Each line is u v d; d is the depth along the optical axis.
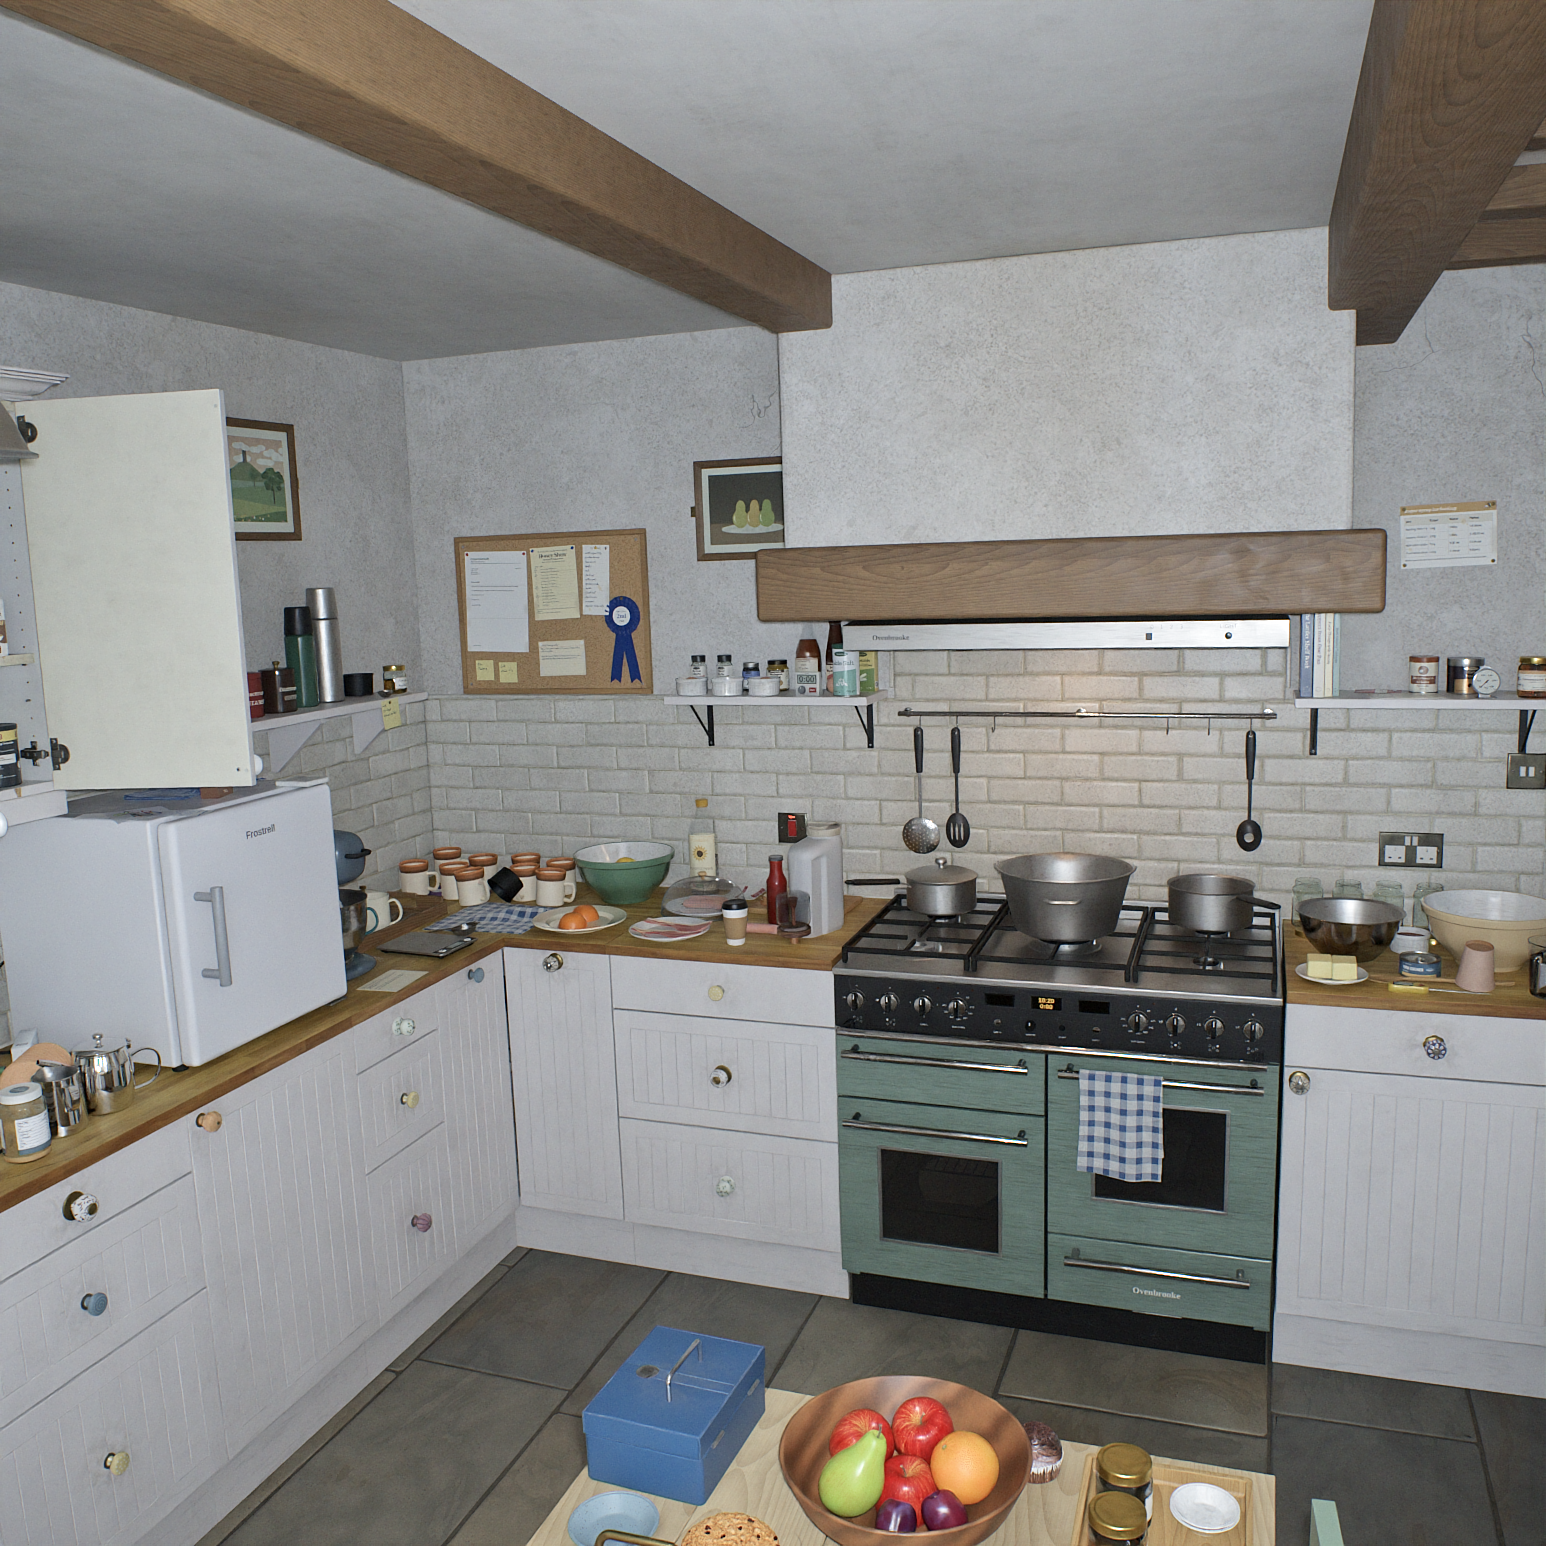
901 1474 1.509
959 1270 3.182
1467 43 1.233
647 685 3.897
